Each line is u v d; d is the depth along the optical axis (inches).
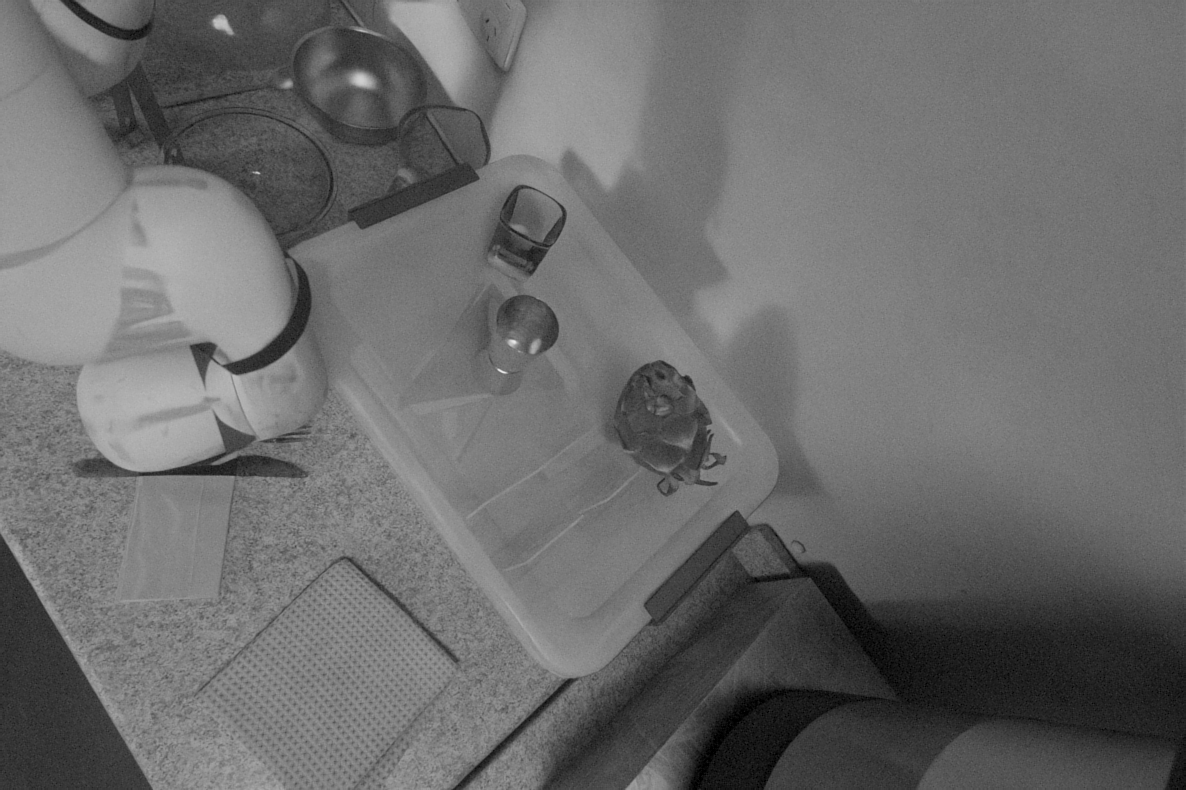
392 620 22.18
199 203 10.38
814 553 25.49
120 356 11.08
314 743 20.13
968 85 13.79
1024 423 16.47
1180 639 16.13
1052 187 13.54
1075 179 13.17
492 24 23.85
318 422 24.21
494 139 28.34
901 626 23.72
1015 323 15.44
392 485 24.35
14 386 21.08
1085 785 11.46
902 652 24.38
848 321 19.00
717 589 27.76
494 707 22.82
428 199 20.71
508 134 27.36
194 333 11.06
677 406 17.77
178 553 20.88
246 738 19.53
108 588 20.04
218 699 19.58
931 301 16.76
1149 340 13.56
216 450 13.66
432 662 22.06
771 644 22.50
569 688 24.05
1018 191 14.05
